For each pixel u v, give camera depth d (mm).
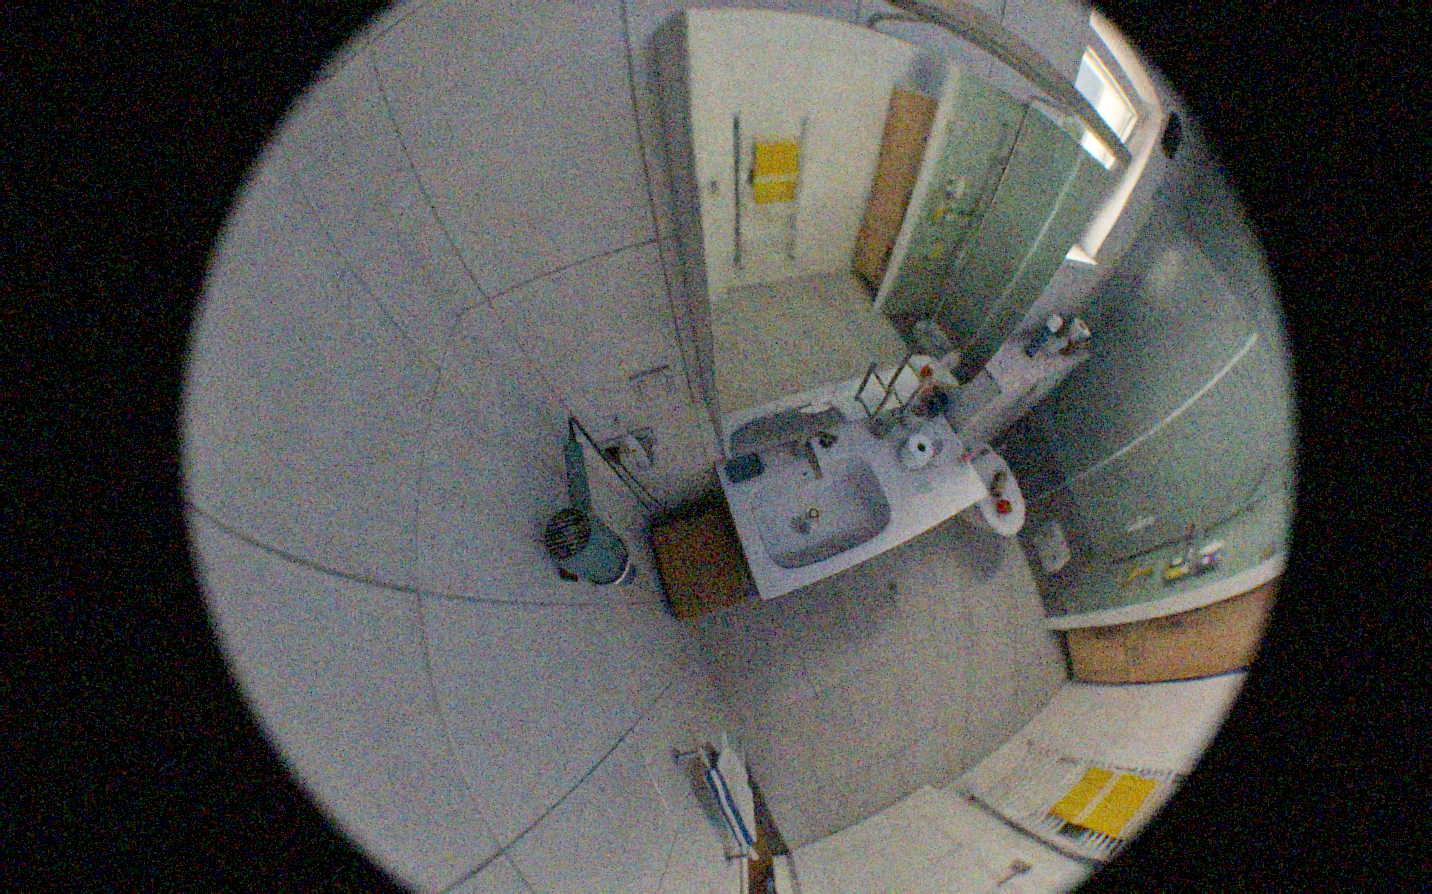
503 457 400
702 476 1135
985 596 1537
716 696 1251
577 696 340
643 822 262
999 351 899
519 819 114
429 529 217
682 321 516
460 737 131
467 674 185
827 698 1353
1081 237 612
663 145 263
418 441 230
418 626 158
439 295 285
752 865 796
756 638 1521
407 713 98
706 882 228
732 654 1482
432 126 123
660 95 203
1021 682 1228
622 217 328
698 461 1015
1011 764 816
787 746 1230
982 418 1040
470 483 307
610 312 448
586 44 130
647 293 444
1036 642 1337
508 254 302
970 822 527
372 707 71
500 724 185
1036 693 1160
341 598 92
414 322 236
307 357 92
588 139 228
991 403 898
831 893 428
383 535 156
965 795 801
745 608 1596
